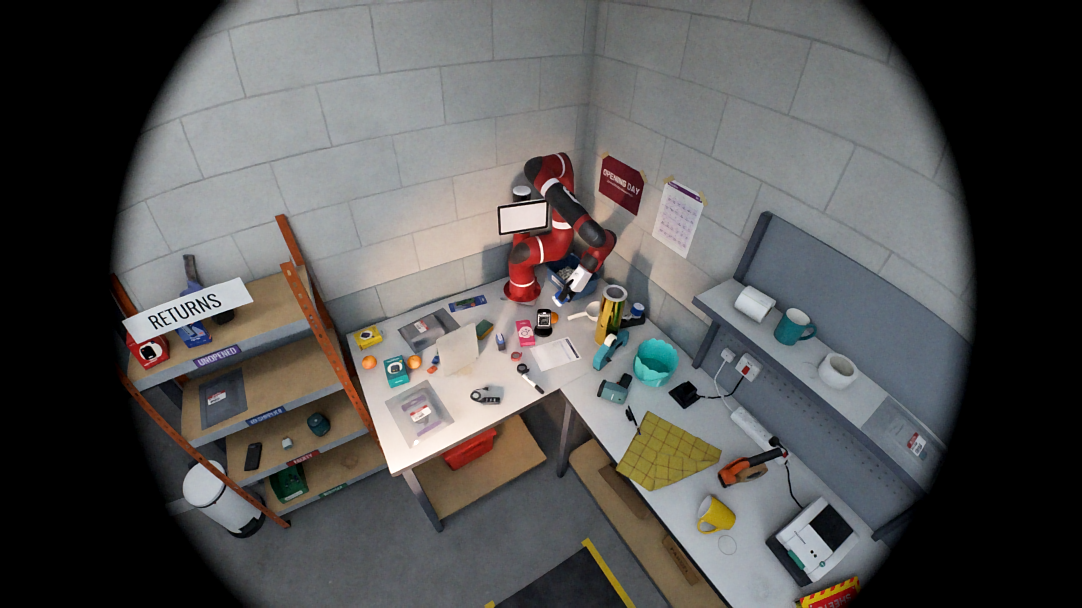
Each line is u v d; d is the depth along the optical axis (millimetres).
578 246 2347
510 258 1868
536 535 1989
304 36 1076
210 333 1209
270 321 1266
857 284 1047
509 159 1771
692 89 1322
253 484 2071
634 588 1798
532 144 1790
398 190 1570
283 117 1182
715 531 1206
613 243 1549
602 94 1723
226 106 1063
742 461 1279
